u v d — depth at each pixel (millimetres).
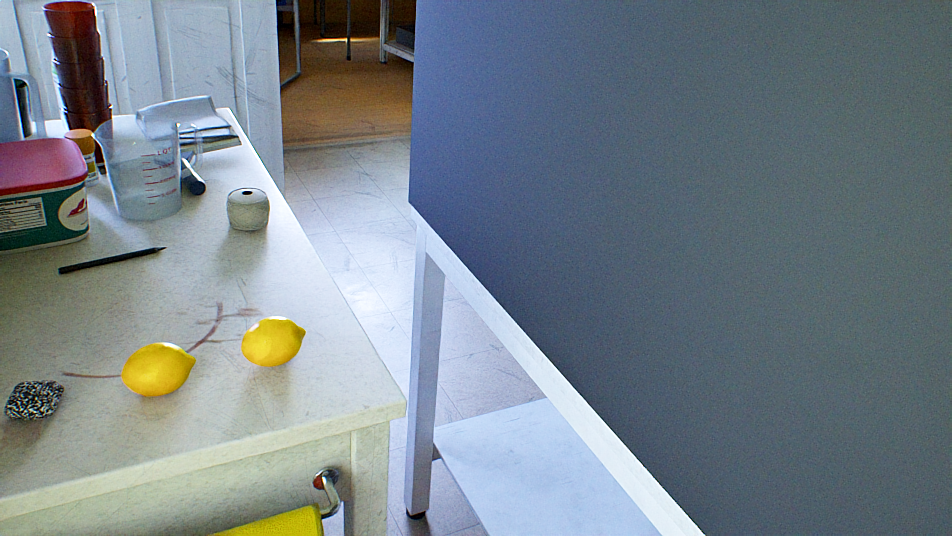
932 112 515
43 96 2340
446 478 1942
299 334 906
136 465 763
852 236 586
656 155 777
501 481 1629
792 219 635
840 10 565
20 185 1041
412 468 1733
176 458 778
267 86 2633
